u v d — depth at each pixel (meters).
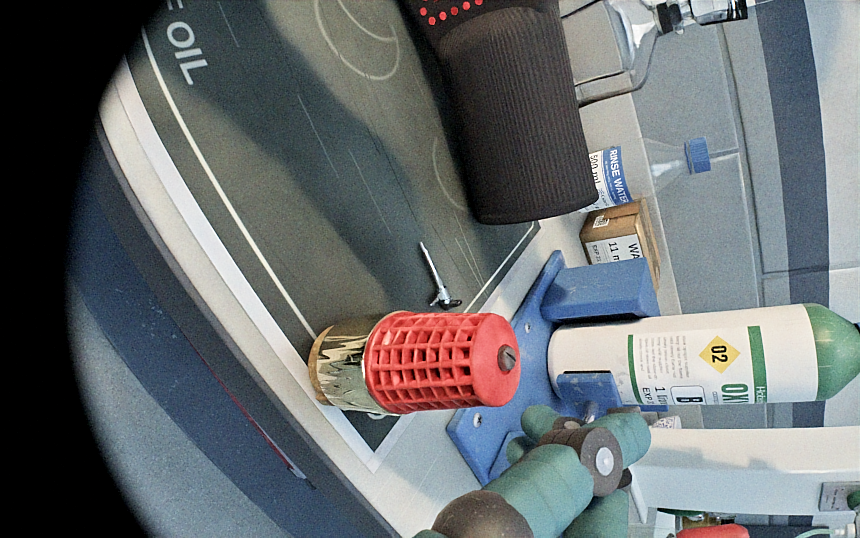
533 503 0.067
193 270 0.141
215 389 0.650
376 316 0.172
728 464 0.541
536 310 0.374
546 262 0.434
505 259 0.354
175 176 0.137
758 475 0.517
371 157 0.230
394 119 0.251
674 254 0.679
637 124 0.564
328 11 0.211
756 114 0.524
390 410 0.161
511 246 0.367
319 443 0.179
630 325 0.355
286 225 0.178
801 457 0.505
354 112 0.222
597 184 0.435
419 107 0.275
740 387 0.298
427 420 0.242
